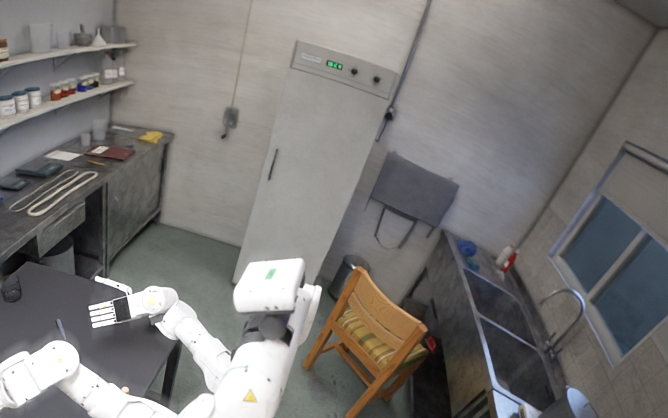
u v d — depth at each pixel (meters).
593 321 1.279
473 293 2.065
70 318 1.480
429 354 2.480
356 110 1.608
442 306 2.096
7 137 1.899
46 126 2.146
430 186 2.073
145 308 1.110
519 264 2.029
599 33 0.751
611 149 1.037
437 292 2.218
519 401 1.340
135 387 1.315
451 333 1.897
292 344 0.655
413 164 2.026
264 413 0.587
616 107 0.936
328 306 2.957
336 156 1.874
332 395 2.423
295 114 1.782
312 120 1.768
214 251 3.237
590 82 0.971
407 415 2.388
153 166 2.757
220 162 2.752
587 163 1.257
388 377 1.923
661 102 0.644
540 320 1.710
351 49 1.673
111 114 2.726
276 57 1.926
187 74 2.255
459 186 1.964
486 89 1.419
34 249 1.831
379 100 1.502
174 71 2.266
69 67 1.993
